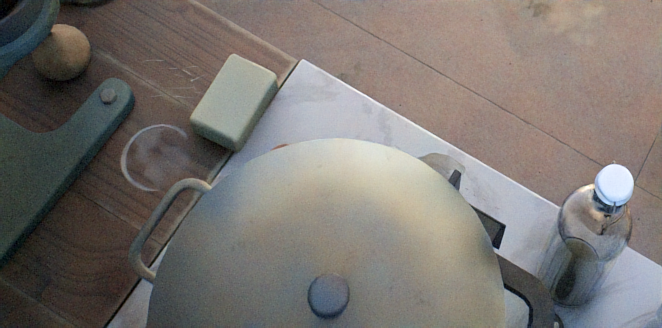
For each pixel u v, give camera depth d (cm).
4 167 103.9
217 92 109.7
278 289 74.3
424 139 114.1
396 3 225.5
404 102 214.2
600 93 221.7
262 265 75.1
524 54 223.8
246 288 74.1
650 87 224.1
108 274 102.4
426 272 76.6
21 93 110.3
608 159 214.4
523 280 96.3
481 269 77.8
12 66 111.6
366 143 81.7
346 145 81.3
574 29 228.6
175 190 80.1
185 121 111.3
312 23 220.2
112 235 104.3
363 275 75.6
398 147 113.3
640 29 231.0
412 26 223.3
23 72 111.5
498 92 218.4
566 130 216.3
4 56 91.6
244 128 108.6
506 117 215.8
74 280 101.7
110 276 102.4
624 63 226.1
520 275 96.5
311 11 221.6
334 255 76.0
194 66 114.6
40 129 108.7
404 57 219.3
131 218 105.4
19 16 90.4
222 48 116.1
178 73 113.9
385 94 214.5
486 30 225.4
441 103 215.3
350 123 113.9
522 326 105.6
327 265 75.6
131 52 114.4
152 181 107.6
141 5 117.3
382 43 220.2
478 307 76.3
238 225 76.6
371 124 114.1
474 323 75.7
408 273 76.3
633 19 232.0
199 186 80.8
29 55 112.5
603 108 220.0
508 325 105.5
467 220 79.6
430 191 80.2
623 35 229.6
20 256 102.1
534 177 210.1
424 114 213.5
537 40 225.9
